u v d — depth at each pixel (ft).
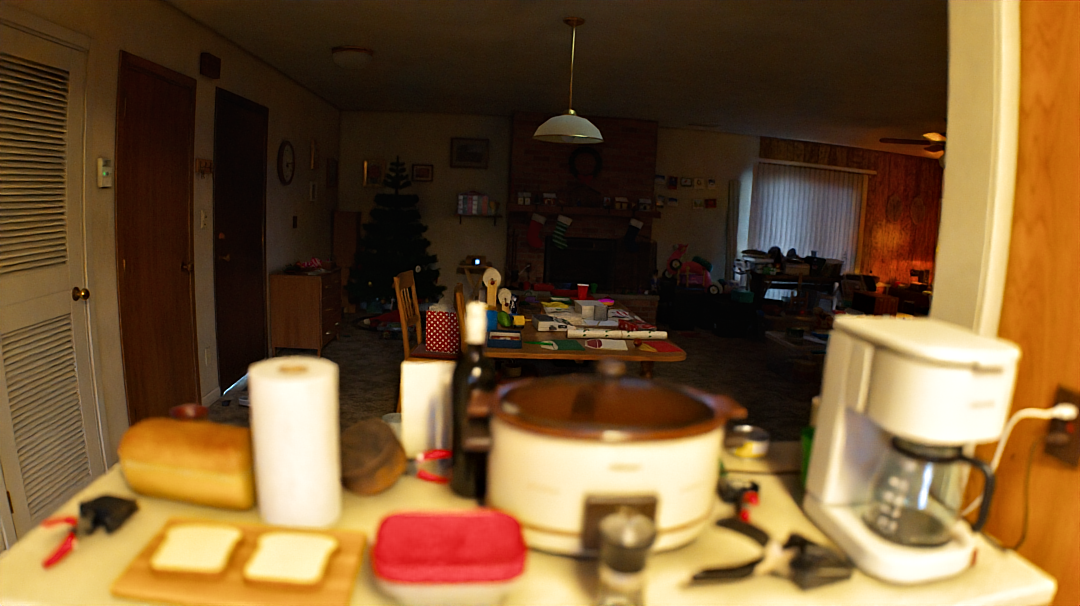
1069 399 2.456
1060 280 2.573
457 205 24.264
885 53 10.649
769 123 21.203
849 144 24.487
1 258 5.971
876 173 25.089
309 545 2.443
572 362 17.332
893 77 12.367
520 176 22.935
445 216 24.293
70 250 7.402
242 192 13.934
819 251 25.463
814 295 22.918
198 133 11.305
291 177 17.397
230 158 13.052
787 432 12.602
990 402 2.227
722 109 19.226
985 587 2.270
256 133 14.559
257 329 15.392
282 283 16.253
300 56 14.093
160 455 2.699
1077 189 2.456
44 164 6.724
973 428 2.239
